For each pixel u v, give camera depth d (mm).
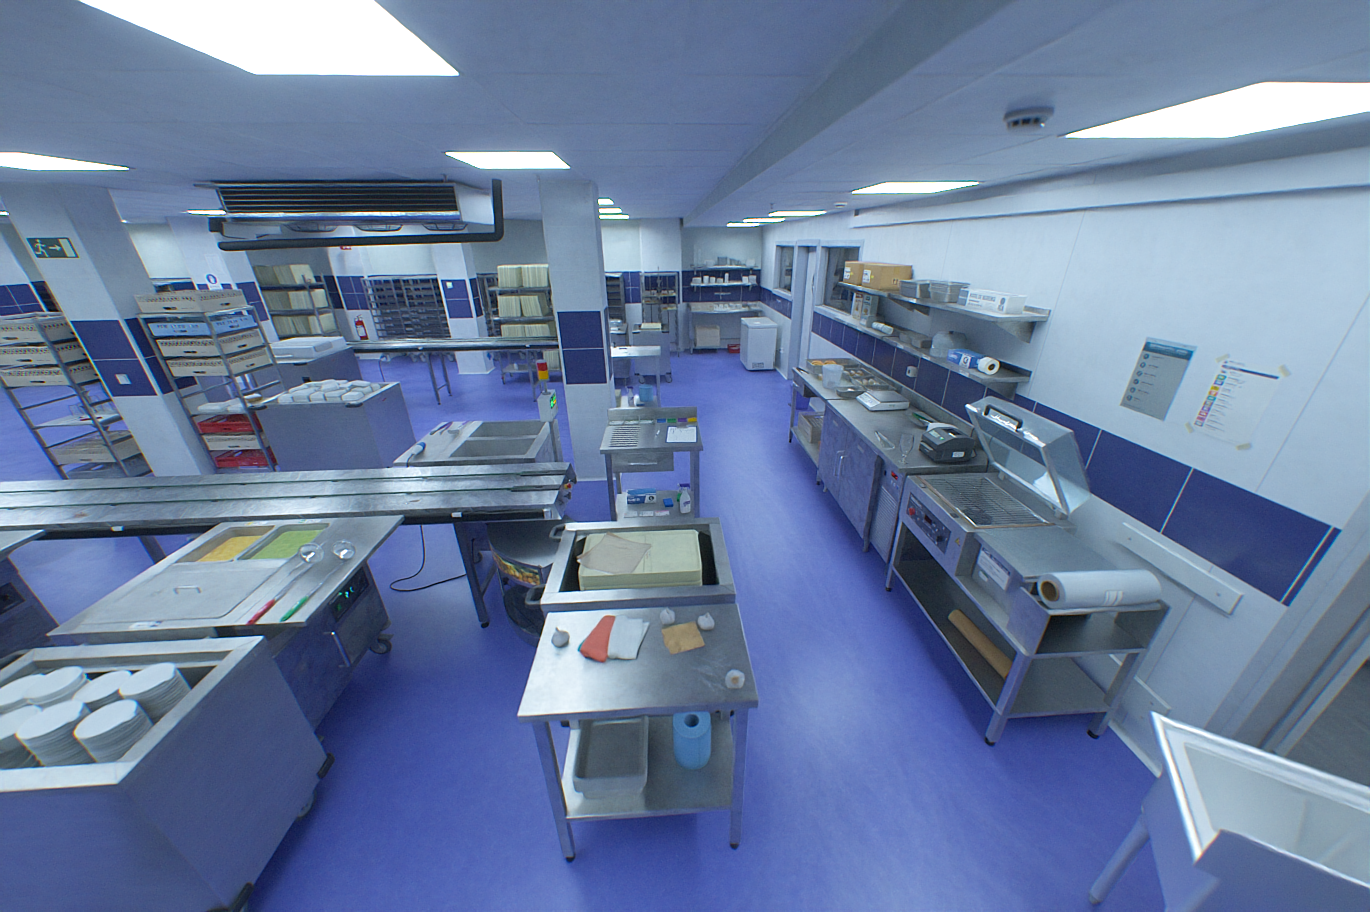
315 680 2187
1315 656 1658
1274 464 1690
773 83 1512
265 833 1712
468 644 2859
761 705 2463
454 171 3237
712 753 1928
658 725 2042
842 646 2816
